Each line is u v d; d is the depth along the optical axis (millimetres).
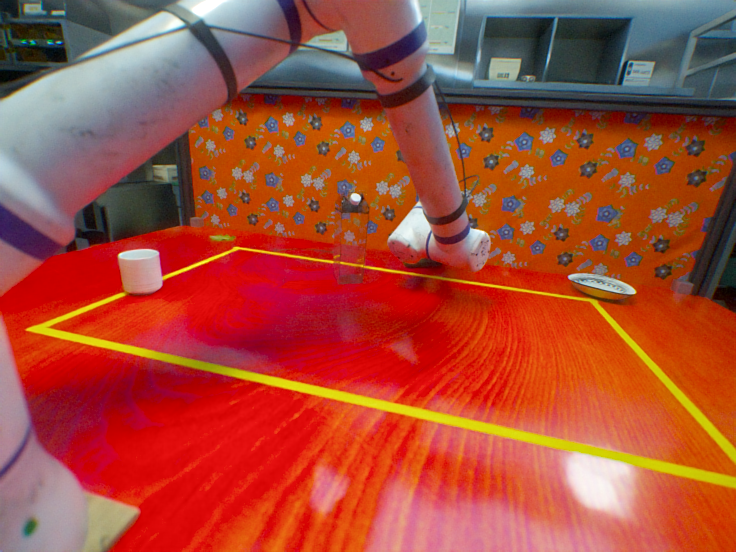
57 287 820
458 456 441
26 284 822
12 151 336
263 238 1384
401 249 915
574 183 1133
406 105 562
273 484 386
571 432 496
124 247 1143
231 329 697
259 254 1181
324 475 401
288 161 1336
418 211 932
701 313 971
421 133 599
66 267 941
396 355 652
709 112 971
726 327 892
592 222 1154
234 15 445
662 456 467
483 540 346
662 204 1094
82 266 957
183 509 353
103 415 461
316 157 1306
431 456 438
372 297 904
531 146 1131
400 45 488
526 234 1213
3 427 245
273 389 536
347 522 353
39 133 347
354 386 557
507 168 1166
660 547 352
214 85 451
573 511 382
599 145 1087
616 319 887
